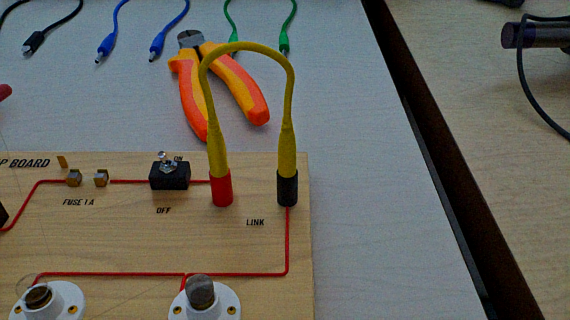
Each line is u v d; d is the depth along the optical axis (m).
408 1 0.480
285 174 0.225
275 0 0.485
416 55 0.390
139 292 0.200
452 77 0.362
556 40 0.350
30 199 0.244
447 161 0.313
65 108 0.332
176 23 0.442
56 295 0.186
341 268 0.224
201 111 0.304
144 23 0.442
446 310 0.206
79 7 0.465
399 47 0.426
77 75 0.368
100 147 0.297
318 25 0.437
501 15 0.452
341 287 0.216
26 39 0.418
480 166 0.281
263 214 0.235
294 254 0.216
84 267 0.211
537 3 0.474
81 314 0.190
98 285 0.203
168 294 0.199
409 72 0.396
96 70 0.374
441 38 0.414
